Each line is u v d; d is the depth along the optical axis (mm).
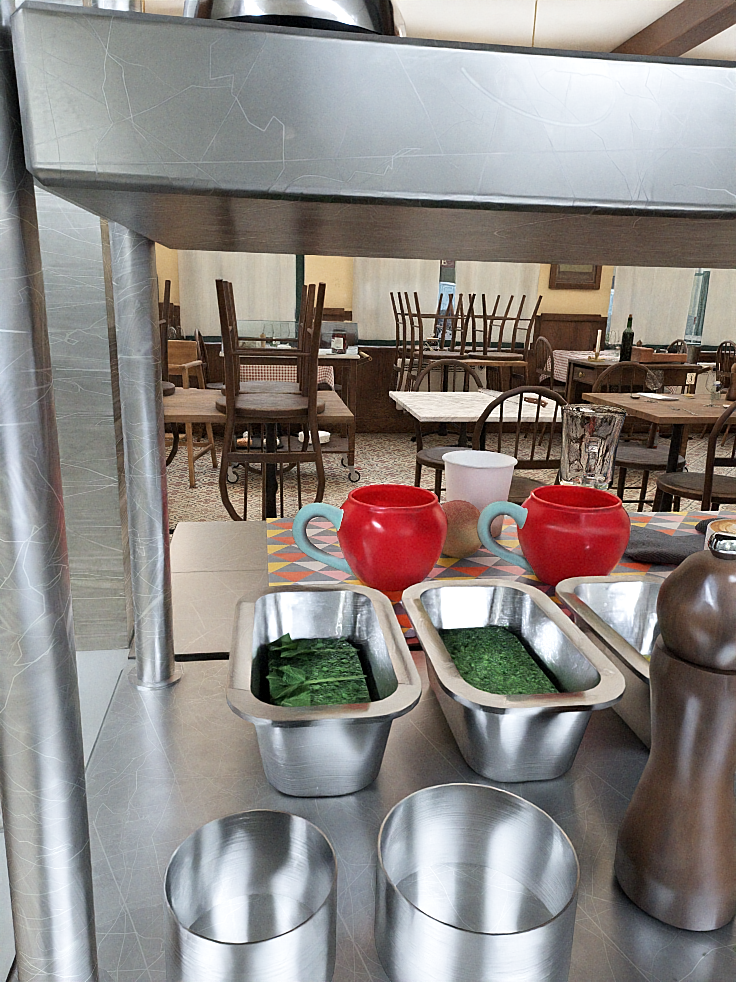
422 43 196
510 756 409
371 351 6209
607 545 662
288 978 273
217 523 866
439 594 536
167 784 413
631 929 329
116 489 529
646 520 928
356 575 683
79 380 505
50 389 220
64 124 186
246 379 5338
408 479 4794
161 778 418
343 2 234
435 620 536
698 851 320
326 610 524
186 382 4371
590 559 665
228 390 2479
